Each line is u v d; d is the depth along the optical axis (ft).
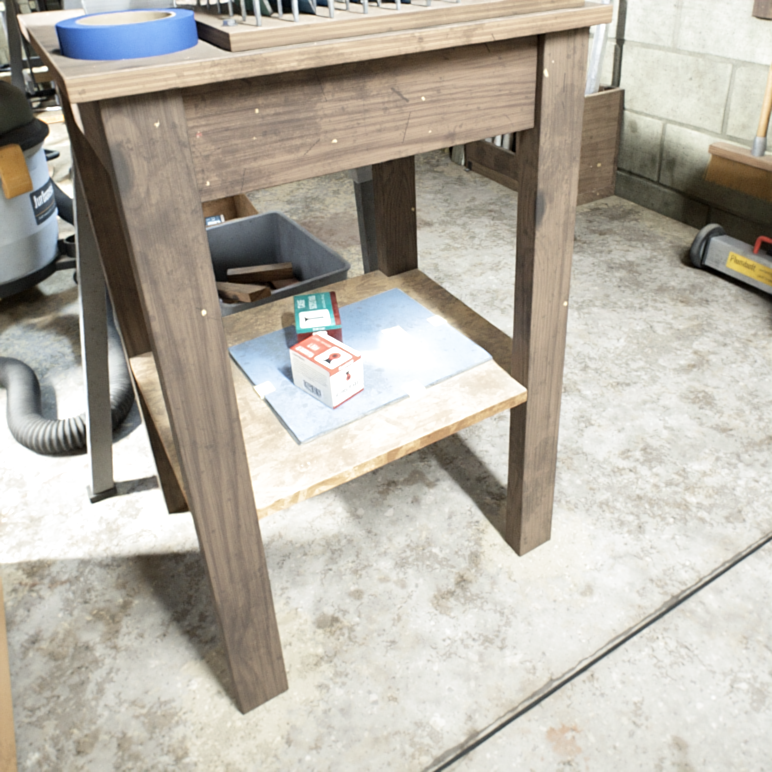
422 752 2.759
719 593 3.339
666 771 2.670
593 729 2.813
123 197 1.876
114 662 3.135
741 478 3.988
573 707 2.893
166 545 3.706
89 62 1.834
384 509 3.875
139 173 1.875
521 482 3.344
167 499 3.846
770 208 6.212
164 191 1.927
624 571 3.466
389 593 3.401
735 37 6.081
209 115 1.950
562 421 4.475
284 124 2.075
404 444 2.813
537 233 2.751
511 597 3.359
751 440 4.261
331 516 3.843
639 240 6.781
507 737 2.798
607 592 3.365
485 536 3.686
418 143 2.347
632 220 7.203
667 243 6.702
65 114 2.881
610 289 5.956
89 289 3.552
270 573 3.527
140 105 1.812
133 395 4.684
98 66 1.781
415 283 3.997
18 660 3.160
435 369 3.218
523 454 3.261
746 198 6.395
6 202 5.420
